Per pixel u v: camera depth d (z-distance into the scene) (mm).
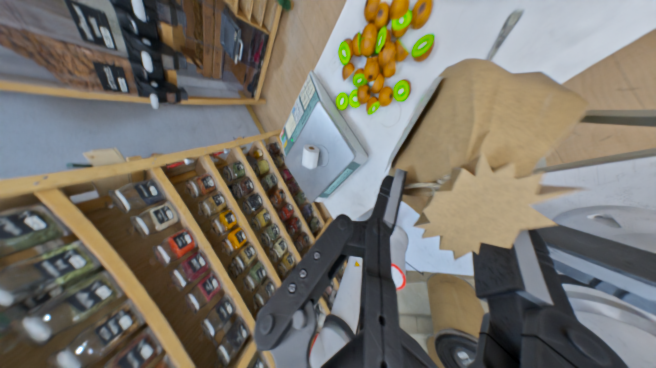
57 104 1044
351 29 547
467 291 1169
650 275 77
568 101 76
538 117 74
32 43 848
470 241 72
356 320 480
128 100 1023
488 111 79
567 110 76
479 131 77
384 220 80
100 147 1067
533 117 75
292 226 1584
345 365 53
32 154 941
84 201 929
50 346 798
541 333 54
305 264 71
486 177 60
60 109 1042
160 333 771
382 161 634
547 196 55
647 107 859
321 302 1452
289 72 1624
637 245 423
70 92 894
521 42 402
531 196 57
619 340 349
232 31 1073
